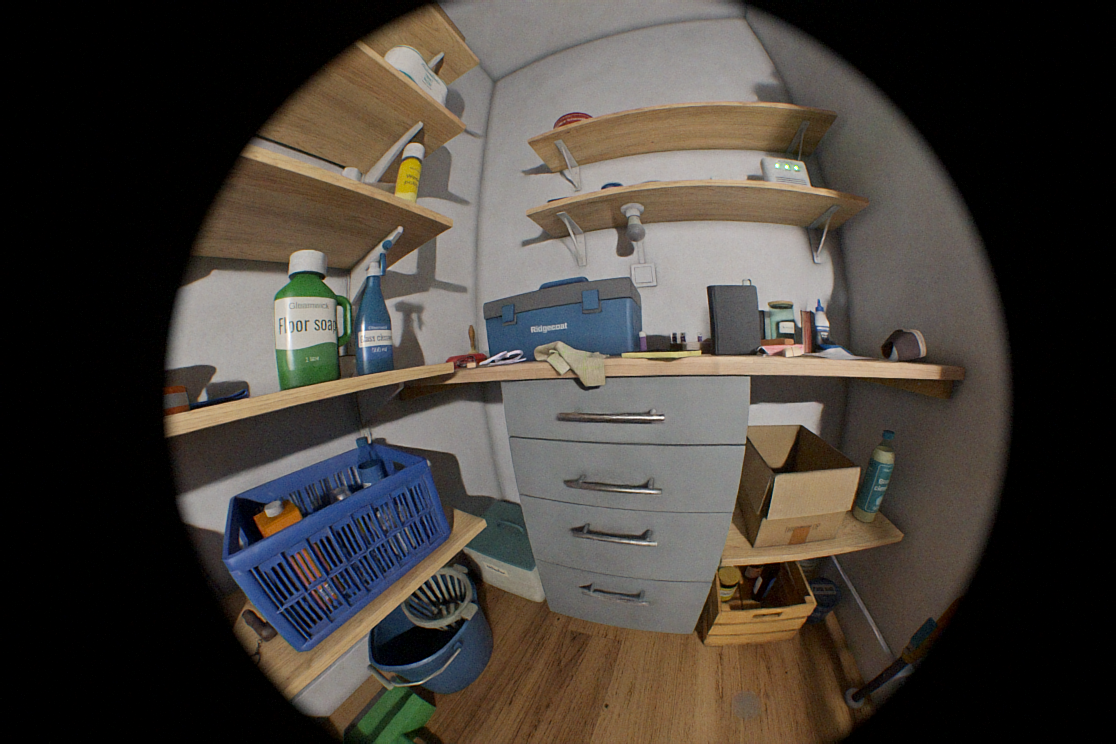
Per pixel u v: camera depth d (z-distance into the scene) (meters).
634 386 0.412
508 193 0.841
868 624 0.250
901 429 0.335
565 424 0.464
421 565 0.361
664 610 0.492
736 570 0.646
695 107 0.386
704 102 0.366
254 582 0.087
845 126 0.237
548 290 0.566
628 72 0.527
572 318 0.563
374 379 0.302
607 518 0.479
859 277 0.449
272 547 0.124
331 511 0.221
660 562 0.464
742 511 0.562
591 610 0.569
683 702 0.320
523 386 0.477
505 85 0.686
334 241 0.288
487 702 0.329
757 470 0.478
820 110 0.243
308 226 0.208
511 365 0.460
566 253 0.830
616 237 0.765
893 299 0.329
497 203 0.866
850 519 0.390
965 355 0.146
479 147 0.783
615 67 0.530
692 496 0.415
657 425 0.412
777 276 0.620
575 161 0.692
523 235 0.864
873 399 0.457
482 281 0.961
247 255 0.162
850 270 0.484
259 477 0.230
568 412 0.458
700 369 0.359
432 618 0.472
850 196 0.309
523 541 0.793
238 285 0.170
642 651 0.509
